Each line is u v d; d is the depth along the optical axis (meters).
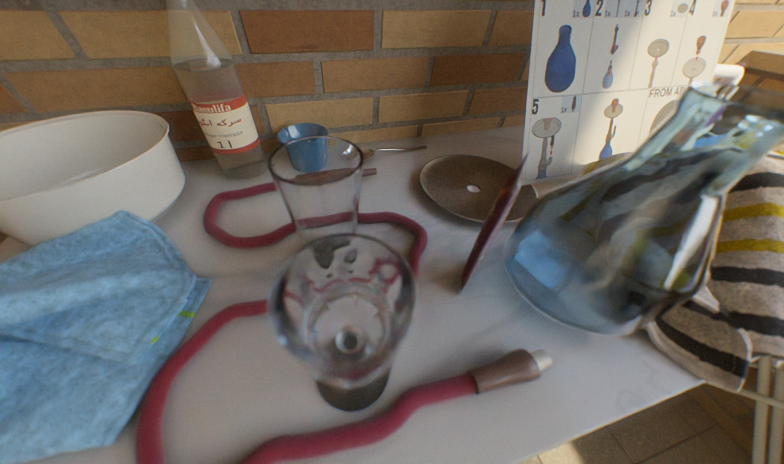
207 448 0.196
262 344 0.252
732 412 0.846
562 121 0.411
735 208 0.280
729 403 0.849
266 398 0.220
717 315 0.245
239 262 0.323
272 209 0.397
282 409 0.214
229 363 0.239
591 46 0.386
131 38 0.357
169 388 0.217
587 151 0.441
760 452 0.631
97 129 0.398
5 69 0.347
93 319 0.234
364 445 0.191
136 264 0.296
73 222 0.284
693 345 0.250
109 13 0.335
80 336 0.226
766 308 0.231
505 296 0.296
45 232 0.281
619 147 0.456
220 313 0.258
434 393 0.211
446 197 0.424
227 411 0.212
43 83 0.365
